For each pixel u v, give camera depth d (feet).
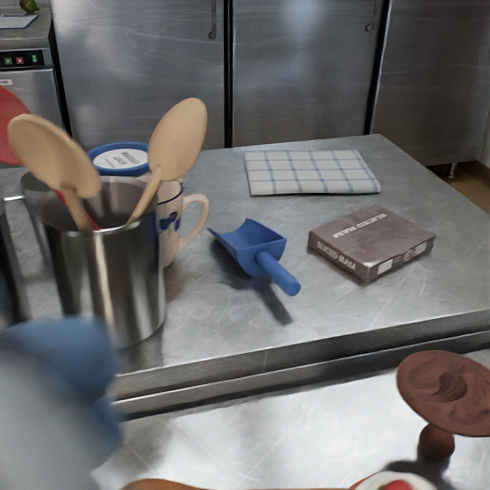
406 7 7.852
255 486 1.690
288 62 7.836
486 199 9.419
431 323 2.152
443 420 1.557
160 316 2.048
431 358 1.771
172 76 7.512
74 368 0.266
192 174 3.275
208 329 2.073
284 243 2.347
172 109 1.826
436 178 3.253
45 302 2.207
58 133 1.239
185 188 3.112
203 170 3.326
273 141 8.459
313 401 1.983
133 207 2.073
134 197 2.044
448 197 3.039
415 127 9.007
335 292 2.279
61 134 1.242
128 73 7.338
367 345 2.123
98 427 0.308
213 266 2.437
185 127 1.774
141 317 1.943
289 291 2.102
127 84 7.412
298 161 3.339
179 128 1.781
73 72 7.148
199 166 3.377
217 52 7.495
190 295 2.254
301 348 2.033
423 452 1.787
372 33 7.930
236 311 2.167
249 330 2.070
